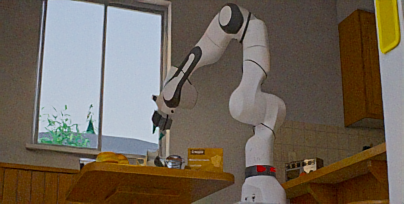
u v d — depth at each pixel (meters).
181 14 4.101
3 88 3.493
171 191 2.558
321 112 4.376
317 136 4.302
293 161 4.133
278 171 4.103
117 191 2.463
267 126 2.075
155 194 2.527
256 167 2.013
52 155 3.520
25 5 3.670
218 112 4.035
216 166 2.467
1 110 3.458
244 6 4.326
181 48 4.039
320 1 4.627
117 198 2.642
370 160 2.863
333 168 3.133
